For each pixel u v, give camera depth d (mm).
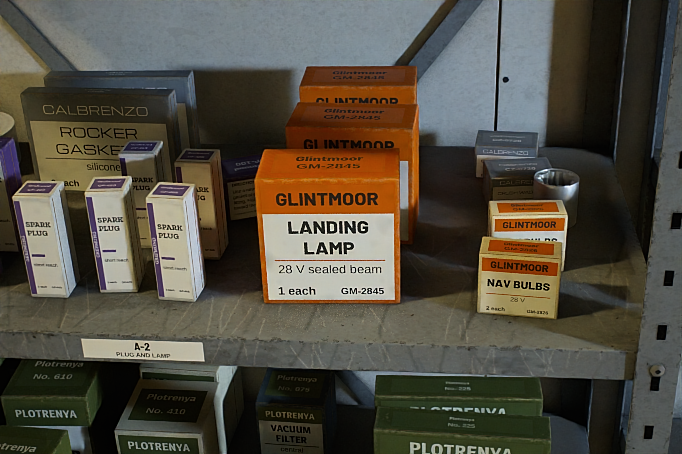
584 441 1356
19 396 1212
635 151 1243
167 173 1130
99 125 1114
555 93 1221
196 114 1184
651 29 1173
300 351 879
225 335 885
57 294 950
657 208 777
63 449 1142
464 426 1155
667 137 750
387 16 1200
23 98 1113
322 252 901
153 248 917
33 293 952
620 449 1431
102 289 954
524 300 886
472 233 1040
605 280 946
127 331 896
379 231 888
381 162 896
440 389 1219
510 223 941
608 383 1401
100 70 1271
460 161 1205
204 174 964
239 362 891
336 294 920
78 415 1218
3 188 996
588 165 1181
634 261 976
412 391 1218
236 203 1073
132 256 938
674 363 838
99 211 917
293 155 917
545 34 1190
